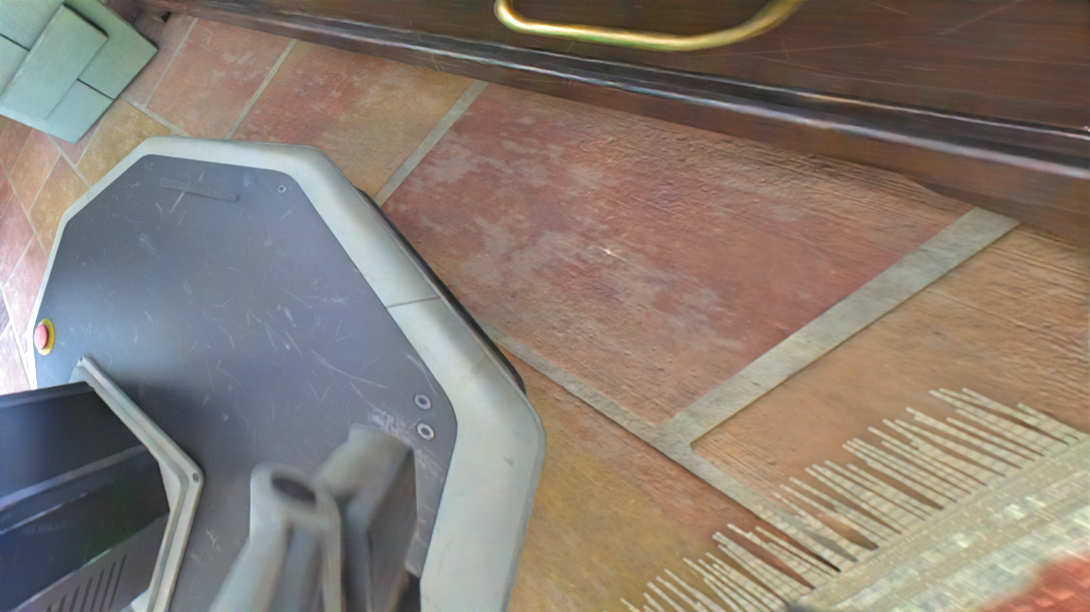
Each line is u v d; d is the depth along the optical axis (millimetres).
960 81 157
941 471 205
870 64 170
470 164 390
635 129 315
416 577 84
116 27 758
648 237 296
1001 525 191
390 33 374
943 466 204
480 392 186
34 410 304
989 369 204
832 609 214
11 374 974
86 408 330
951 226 220
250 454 257
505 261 353
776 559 231
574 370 307
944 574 197
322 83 536
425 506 188
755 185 268
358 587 61
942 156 180
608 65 256
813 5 162
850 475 220
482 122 391
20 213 1186
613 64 253
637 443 277
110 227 440
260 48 635
